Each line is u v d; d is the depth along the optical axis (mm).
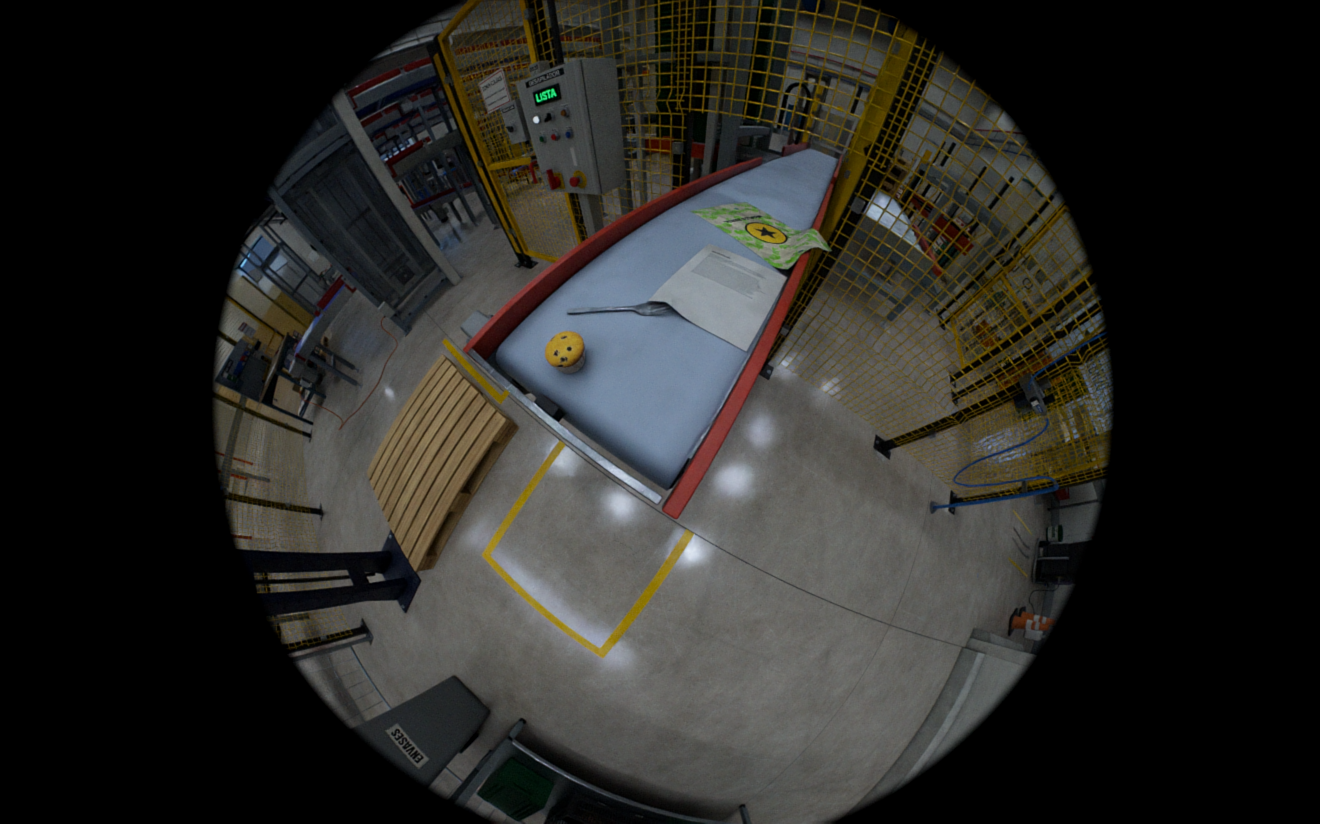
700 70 550
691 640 862
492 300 1770
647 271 476
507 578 962
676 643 857
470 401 1214
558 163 560
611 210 2363
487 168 988
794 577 970
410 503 947
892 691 501
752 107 1064
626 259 496
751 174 835
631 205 1610
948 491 1050
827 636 800
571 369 361
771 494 1155
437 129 3656
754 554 1036
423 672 567
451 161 3286
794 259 463
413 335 1682
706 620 906
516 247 1757
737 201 657
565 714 624
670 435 336
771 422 1312
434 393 1240
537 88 300
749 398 1371
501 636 812
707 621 904
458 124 642
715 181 717
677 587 982
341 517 924
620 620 909
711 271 476
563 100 337
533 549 1040
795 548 1033
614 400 358
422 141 777
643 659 817
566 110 363
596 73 278
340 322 2099
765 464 1219
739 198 671
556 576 990
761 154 1115
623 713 657
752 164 871
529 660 768
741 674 758
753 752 476
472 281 1930
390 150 1378
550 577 986
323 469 1068
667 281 461
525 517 1106
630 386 367
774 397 1373
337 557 484
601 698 698
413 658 598
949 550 869
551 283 443
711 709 665
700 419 345
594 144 473
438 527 916
